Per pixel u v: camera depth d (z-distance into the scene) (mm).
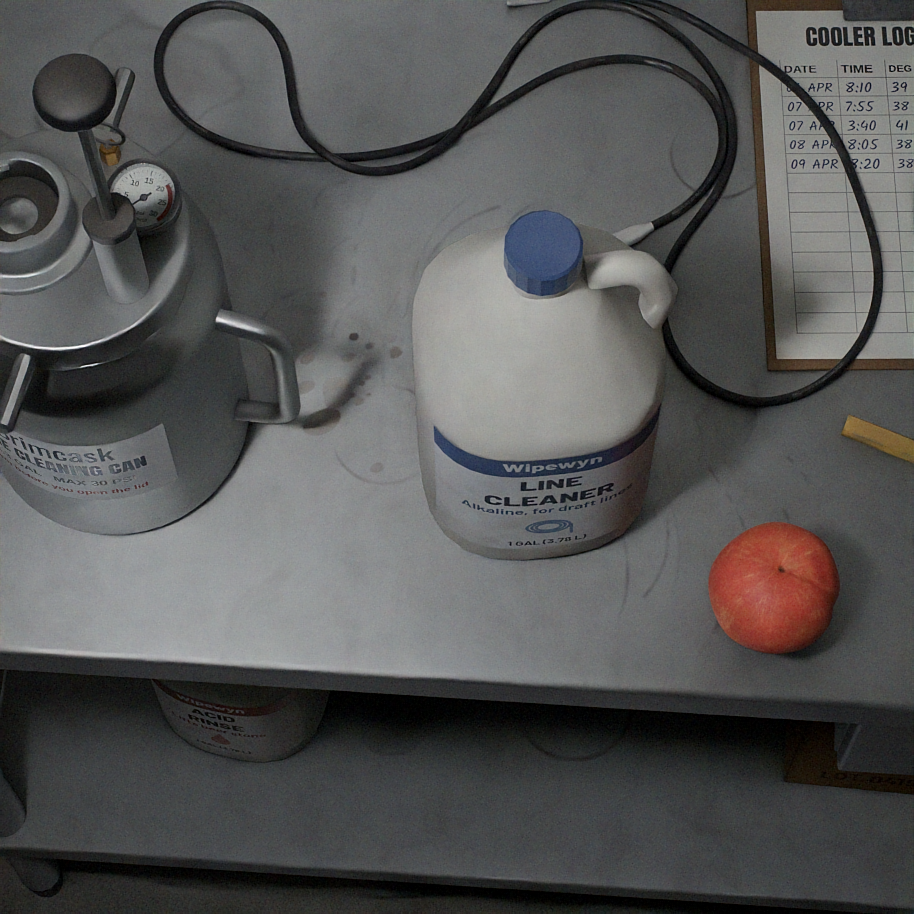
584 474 1491
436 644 1598
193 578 1618
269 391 1672
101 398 1441
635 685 1586
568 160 1742
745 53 1767
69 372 1432
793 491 1639
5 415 1390
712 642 1597
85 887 2448
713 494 1639
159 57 1771
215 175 1740
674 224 1721
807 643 1551
